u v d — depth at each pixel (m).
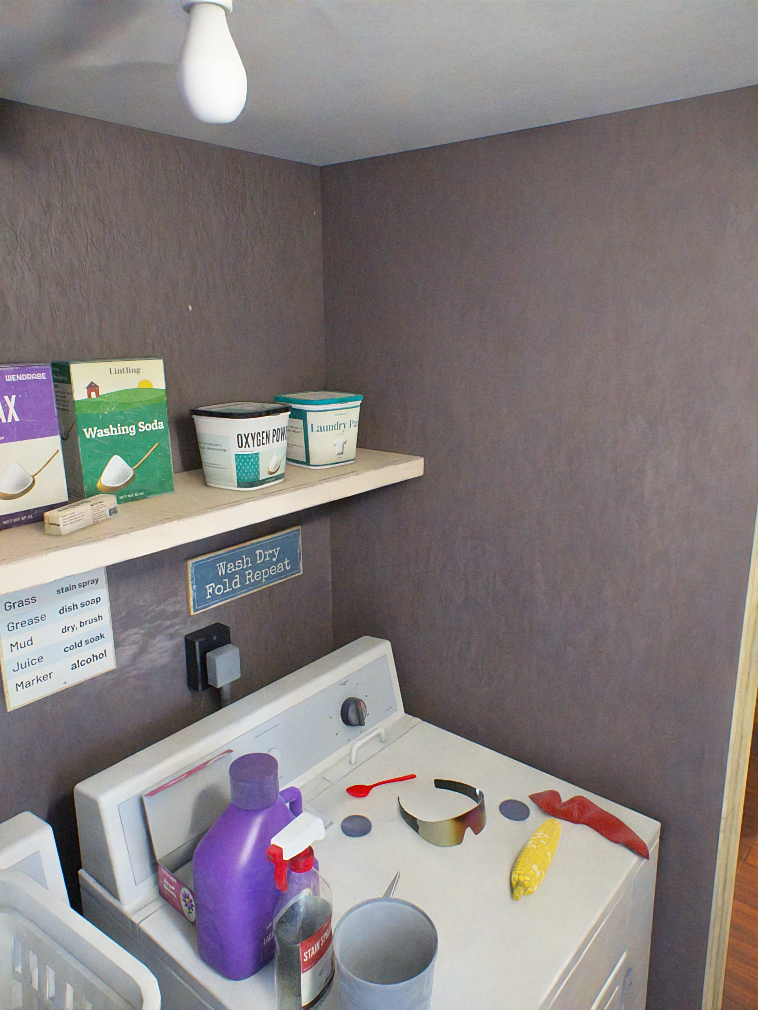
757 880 2.454
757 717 3.409
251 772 1.049
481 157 1.369
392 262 1.543
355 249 1.599
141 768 1.235
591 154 1.242
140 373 1.204
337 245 1.629
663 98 1.135
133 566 1.407
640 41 0.894
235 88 0.638
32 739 1.306
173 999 1.112
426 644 1.694
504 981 1.042
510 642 1.543
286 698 1.455
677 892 1.413
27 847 1.075
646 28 0.853
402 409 1.603
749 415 1.165
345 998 0.896
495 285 1.401
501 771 1.503
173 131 1.306
